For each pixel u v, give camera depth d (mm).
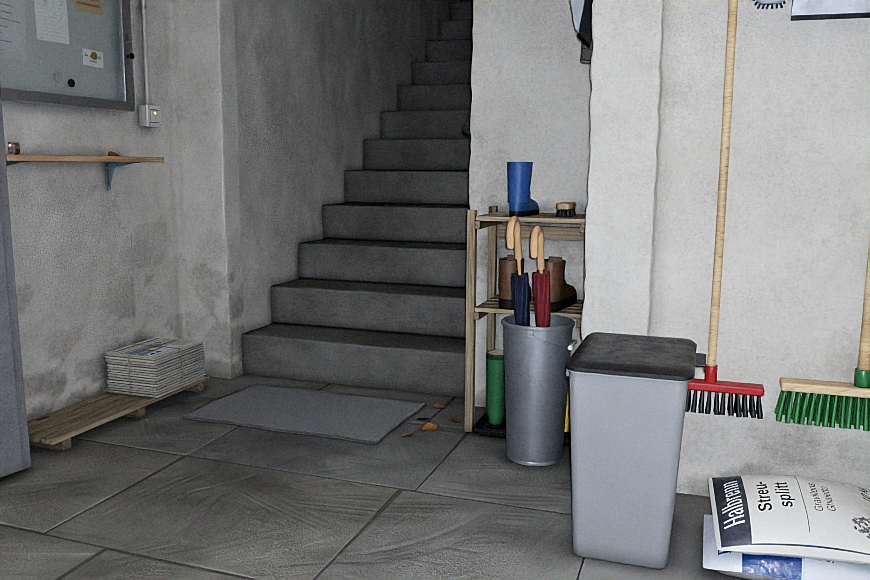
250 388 3272
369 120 4714
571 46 2768
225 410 2981
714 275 2071
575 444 1833
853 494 1833
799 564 1734
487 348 3003
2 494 2210
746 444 2196
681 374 1715
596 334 2086
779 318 2115
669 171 2154
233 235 3413
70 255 2860
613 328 2208
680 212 2160
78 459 2486
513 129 2878
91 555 1871
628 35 2076
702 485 2249
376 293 3567
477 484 2322
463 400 3163
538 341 2384
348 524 2054
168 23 3284
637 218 2142
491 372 2761
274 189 3725
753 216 2097
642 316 2175
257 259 3612
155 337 3312
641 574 1805
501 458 2533
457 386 3208
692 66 2096
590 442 1818
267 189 3664
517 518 2096
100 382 3043
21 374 2336
